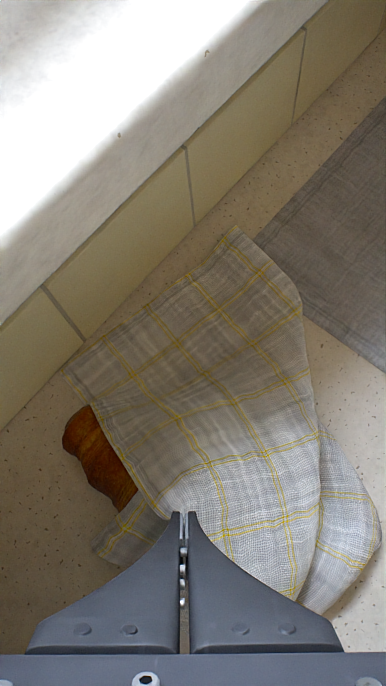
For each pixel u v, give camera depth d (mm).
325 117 398
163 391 326
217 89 175
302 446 287
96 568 309
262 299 339
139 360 346
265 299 338
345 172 381
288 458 282
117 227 293
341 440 322
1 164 150
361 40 397
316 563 279
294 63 334
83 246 281
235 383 309
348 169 381
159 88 155
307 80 367
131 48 160
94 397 339
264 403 300
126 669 123
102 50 161
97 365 347
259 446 282
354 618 291
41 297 277
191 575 177
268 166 388
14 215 144
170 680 120
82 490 324
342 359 338
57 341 322
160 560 186
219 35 161
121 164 159
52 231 154
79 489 324
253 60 181
